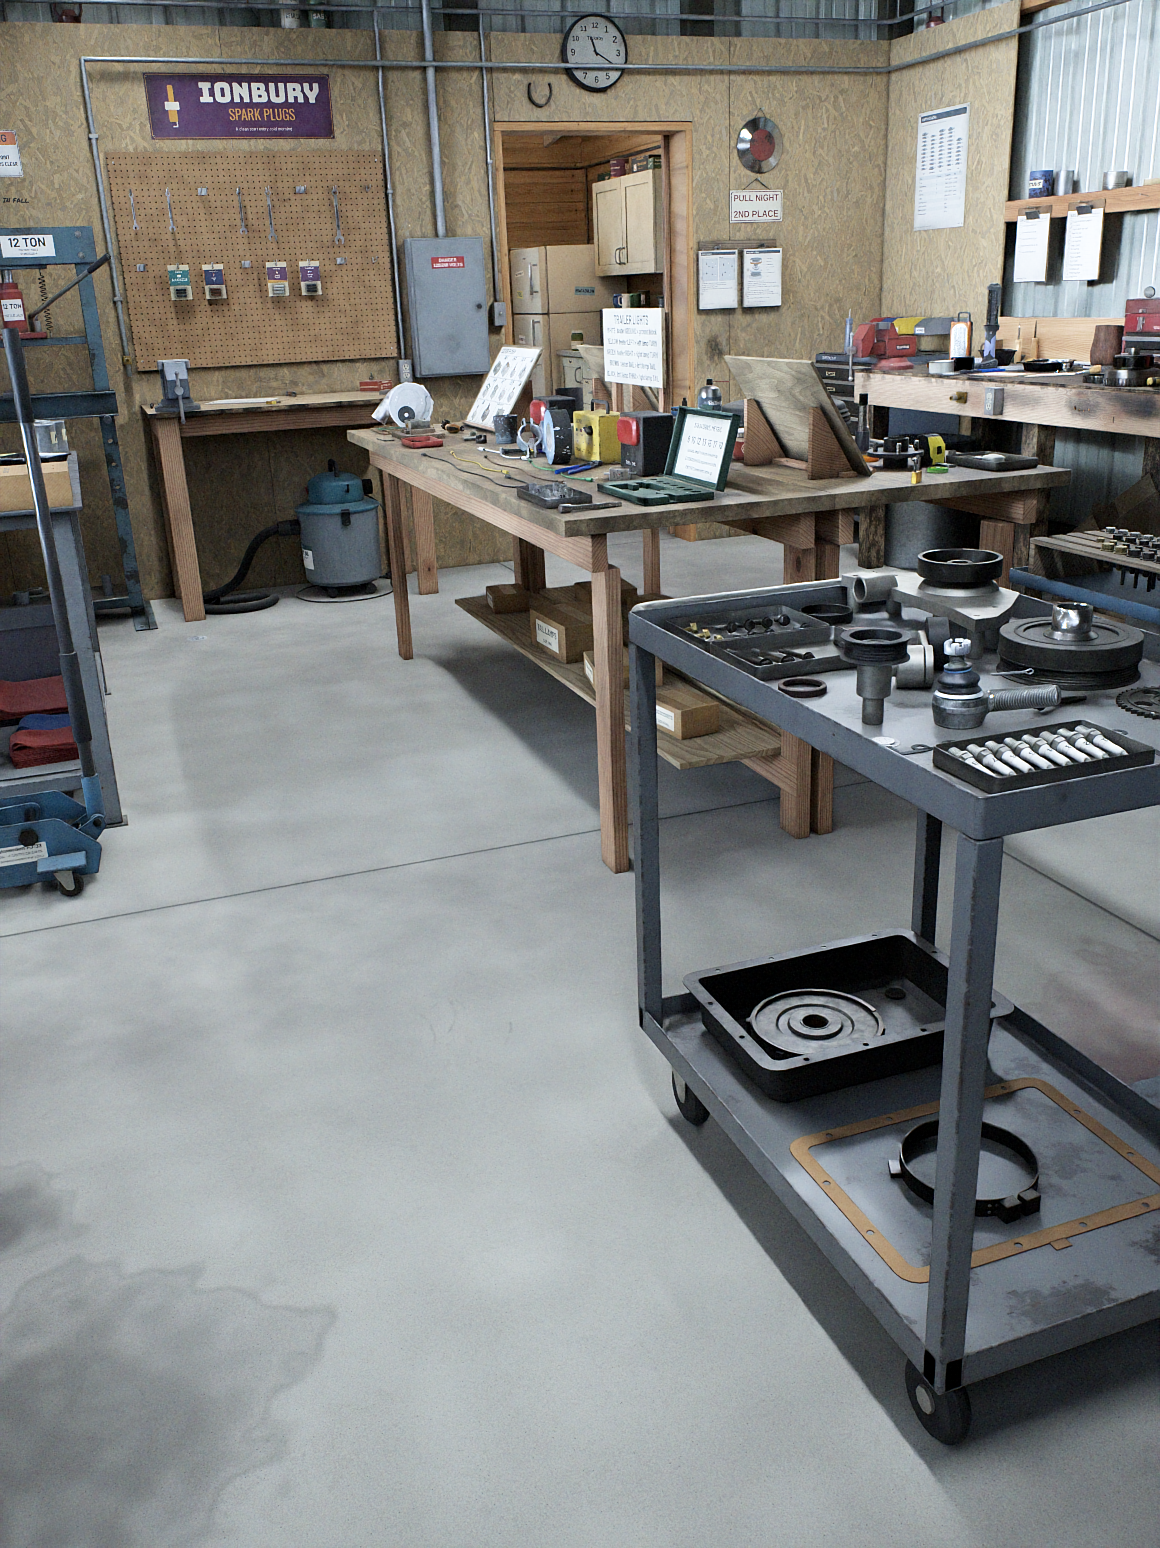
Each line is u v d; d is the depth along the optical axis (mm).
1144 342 5133
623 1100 2285
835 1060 1975
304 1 5909
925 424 6599
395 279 6265
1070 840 3247
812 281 7007
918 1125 1881
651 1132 2195
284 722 4421
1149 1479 1529
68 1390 1721
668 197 6817
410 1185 2089
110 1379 1735
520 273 9901
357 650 5288
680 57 6413
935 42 6418
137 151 5747
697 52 6433
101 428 5688
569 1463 1582
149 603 6263
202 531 6335
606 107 6367
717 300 6820
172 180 5809
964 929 1276
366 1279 1893
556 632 4169
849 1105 1978
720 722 3531
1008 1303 1585
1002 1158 1845
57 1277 1923
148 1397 1704
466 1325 1801
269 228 6002
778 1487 1539
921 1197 1771
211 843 3452
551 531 3092
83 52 5566
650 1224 1980
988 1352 1471
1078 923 2834
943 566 1895
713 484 3018
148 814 3668
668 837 3367
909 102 6679
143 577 6307
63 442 4447
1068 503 6246
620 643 2982
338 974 2753
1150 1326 1749
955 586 1913
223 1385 1718
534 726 4271
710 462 3040
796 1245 1924
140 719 4519
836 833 3347
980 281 6379
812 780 3326
